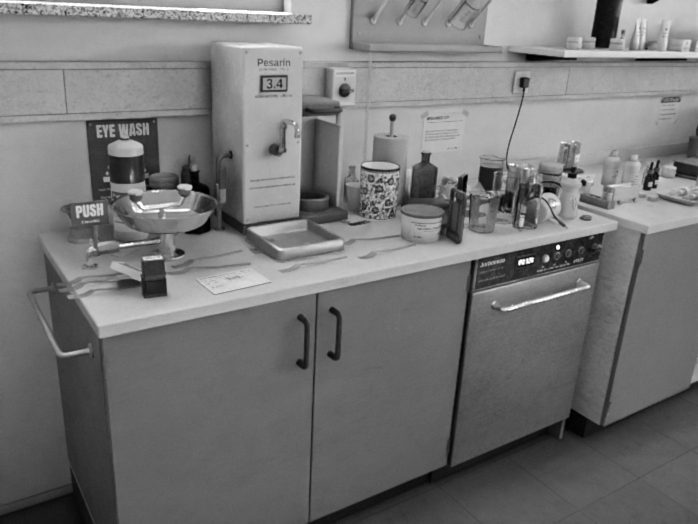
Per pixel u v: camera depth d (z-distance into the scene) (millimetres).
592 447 2554
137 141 1940
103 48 1812
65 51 1763
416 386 1995
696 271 2509
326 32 2165
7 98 1685
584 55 2463
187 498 1657
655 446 2580
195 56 1957
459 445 2190
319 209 2079
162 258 1474
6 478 2057
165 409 1538
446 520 2149
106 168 1916
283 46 1824
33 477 2105
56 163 1841
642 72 3062
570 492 2305
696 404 2881
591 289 2319
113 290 1519
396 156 2187
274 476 1795
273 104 1836
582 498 2279
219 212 1933
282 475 1810
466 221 2159
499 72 2576
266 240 1784
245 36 2020
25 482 2096
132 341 1437
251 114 1809
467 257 1890
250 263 1708
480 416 2202
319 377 1769
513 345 2175
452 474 2365
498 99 2620
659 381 2634
